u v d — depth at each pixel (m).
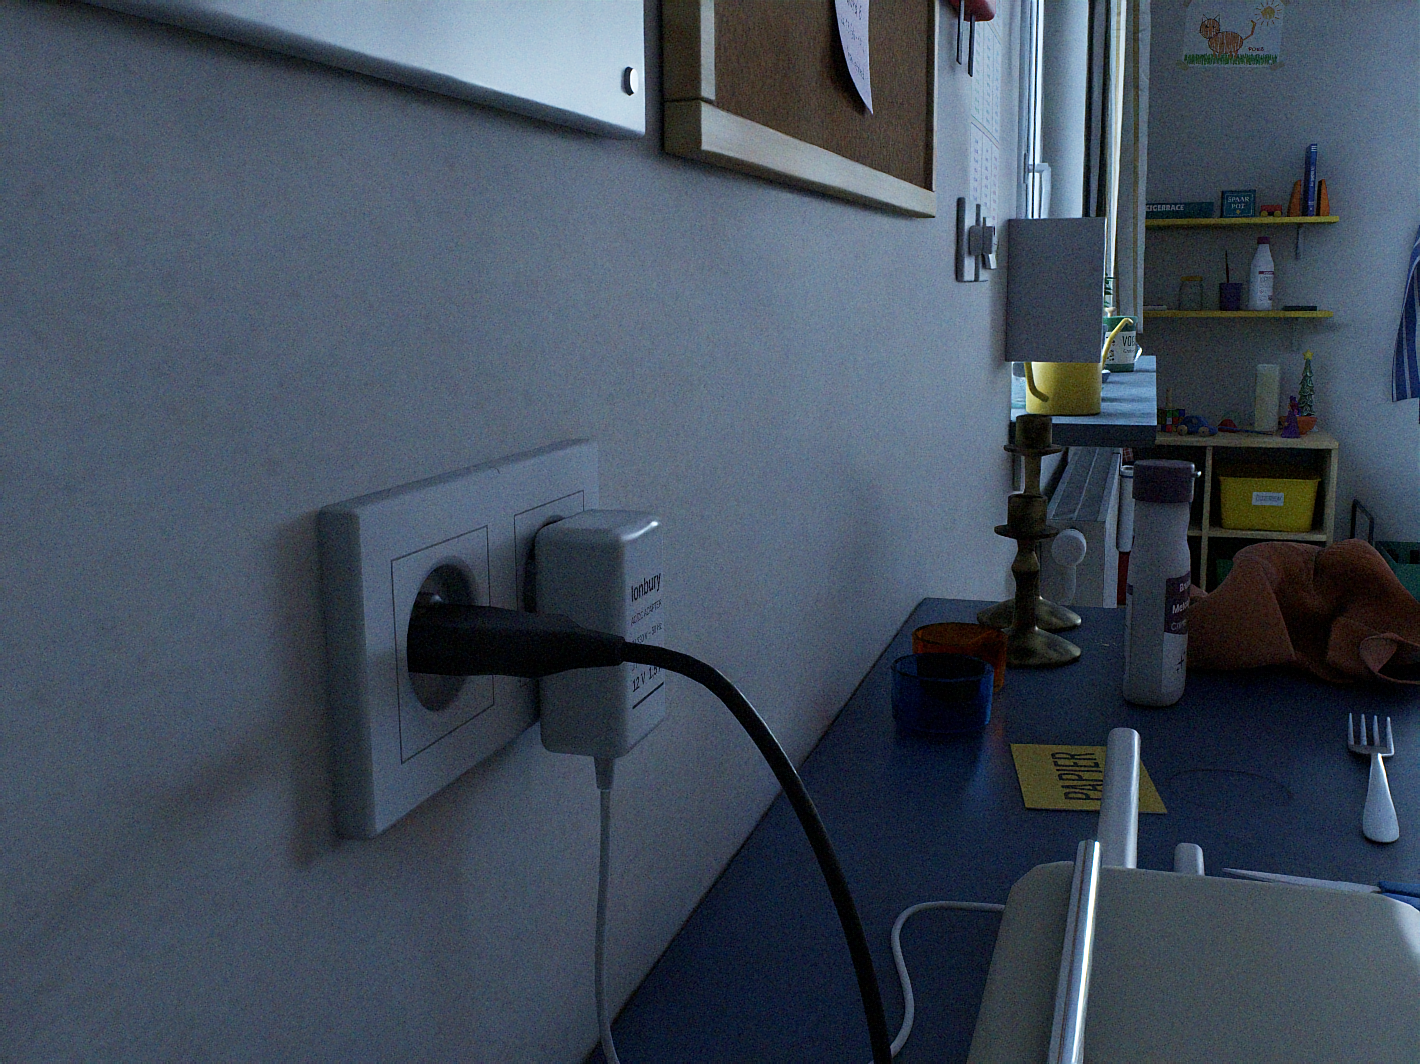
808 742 0.844
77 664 0.260
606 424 0.509
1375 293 4.435
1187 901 0.317
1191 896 0.319
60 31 0.249
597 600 0.417
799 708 0.818
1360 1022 0.264
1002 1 1.675
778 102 0.673
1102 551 2.229
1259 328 4.556
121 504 0.269
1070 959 0.275
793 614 0.794
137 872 0.278
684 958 0.584
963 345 1.459
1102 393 2.444
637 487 0.543
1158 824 0.722
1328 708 0.913
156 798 0.282
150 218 0.274
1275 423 4.407
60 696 0.256
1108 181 3.673
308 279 0.326
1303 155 4.432
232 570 0.303
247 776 0.311
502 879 0.440
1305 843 0.695
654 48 0.540
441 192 0.385
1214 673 0.998
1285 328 4.532
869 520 1.001
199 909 0.297
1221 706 0.920
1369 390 4.487
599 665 0.361
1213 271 4.570
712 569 0.642
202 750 0.296
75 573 0.258
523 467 0.420
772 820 0.734
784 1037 0.522
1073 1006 0.257
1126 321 2.211
